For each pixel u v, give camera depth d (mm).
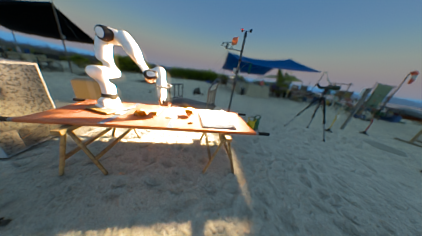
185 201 843
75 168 964
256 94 7701
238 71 2023
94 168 990
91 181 882
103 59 872
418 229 895
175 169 1103
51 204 714
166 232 668
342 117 5094
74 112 891
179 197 864
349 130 3270
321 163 1544
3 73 897
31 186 792
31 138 1084
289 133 2398
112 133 1408
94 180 892
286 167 1364
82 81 2143
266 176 1185
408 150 2457
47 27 6094
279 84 10063
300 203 958
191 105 2374
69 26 6232
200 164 1211
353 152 1992
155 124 885
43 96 1153
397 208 1048
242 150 1566
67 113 858
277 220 812
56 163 983
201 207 820
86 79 2309
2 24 6055
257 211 849
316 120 3844
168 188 917
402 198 1169
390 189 1266
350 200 1056
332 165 1537
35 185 801
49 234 596
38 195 748
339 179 1300
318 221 845
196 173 1094
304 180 1209
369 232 824
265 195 981
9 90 933
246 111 3633
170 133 1715
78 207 719
